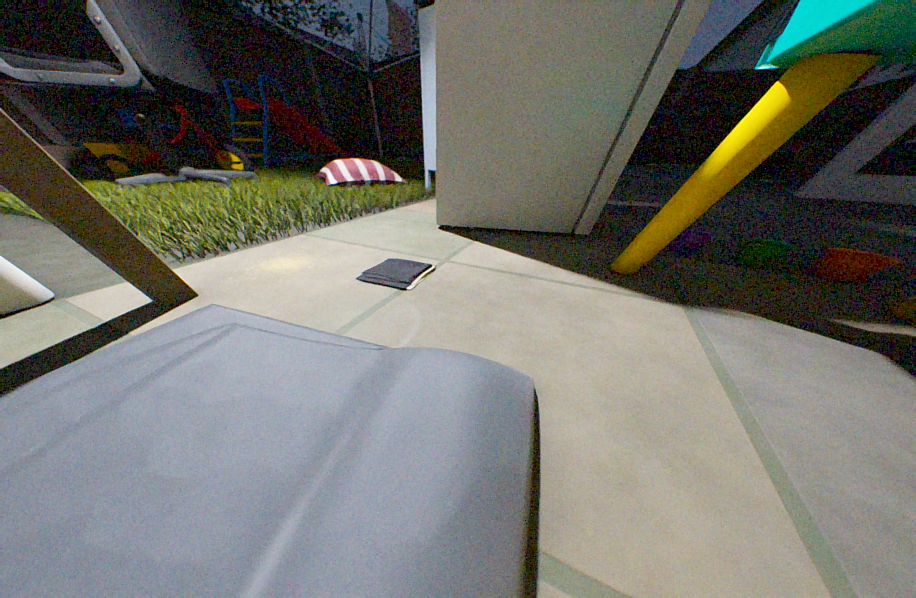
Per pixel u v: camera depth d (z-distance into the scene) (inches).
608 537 6.28
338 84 171.19
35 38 81.61
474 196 26.58
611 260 22.57
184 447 7.72
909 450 8.37
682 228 16.02
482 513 4.95
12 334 12.24
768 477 7.55
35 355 11.10
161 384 9.68
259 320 13.56
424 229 29.80
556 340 12.81
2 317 13.38
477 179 25.23
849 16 7.20
